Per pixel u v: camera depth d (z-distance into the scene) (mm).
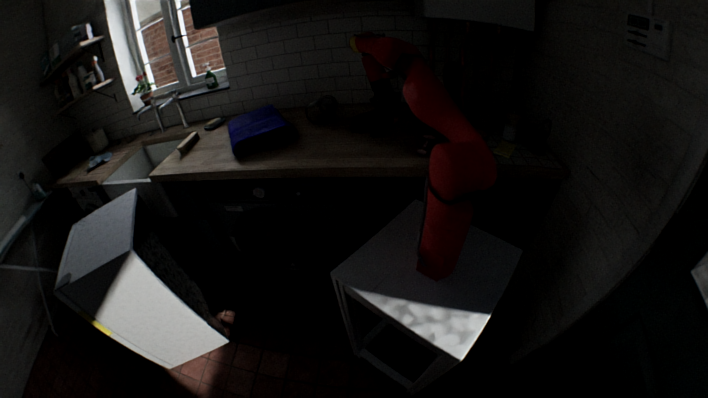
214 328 1077
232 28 1042
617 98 409
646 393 158
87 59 1070
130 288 692
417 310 506
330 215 1030
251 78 1221
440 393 897
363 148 883
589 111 550
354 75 1177
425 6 696
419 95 486
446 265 527
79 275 542
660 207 282
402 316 499
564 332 617
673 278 217
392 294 545
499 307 1208
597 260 526
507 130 856
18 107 772
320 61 1142
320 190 947
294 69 1179
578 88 583
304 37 1066
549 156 765
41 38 769
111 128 1483
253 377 1024
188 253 1336
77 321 1117
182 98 1286
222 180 980
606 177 506
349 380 1013
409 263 608
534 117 922
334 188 947
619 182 446
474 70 1068
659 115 265
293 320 1302
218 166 892
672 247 238
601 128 506
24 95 804
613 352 347
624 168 423
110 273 618
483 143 391
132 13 1027
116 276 638
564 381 510
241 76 1215
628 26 257
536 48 776
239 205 1056
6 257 697
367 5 943
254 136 909
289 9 928
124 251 637
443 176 389
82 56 1044
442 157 383
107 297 633
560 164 722
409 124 1020
